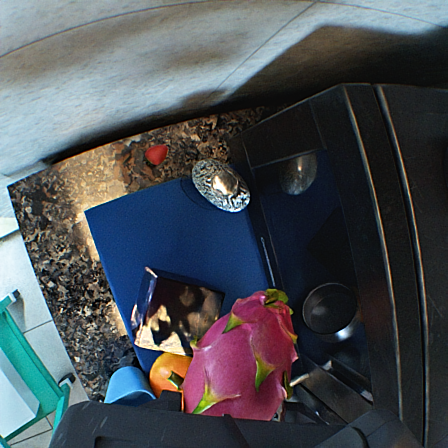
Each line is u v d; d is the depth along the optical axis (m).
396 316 0.260
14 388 1.003
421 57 0.267
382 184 0.224
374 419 0.107
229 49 0.220
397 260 0.246
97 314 0.451
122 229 0.427
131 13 0.125
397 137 0.215
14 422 1.031
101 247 0.425
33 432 1.382
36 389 1.124
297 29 0.193
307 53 0.257
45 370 1.134
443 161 0.232
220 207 0.369
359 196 0.239
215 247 0.469
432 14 0.146
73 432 0.187
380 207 0.229
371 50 0.252
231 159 0.441
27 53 0.123
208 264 0.473
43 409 1.151
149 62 0.207
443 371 0.294
